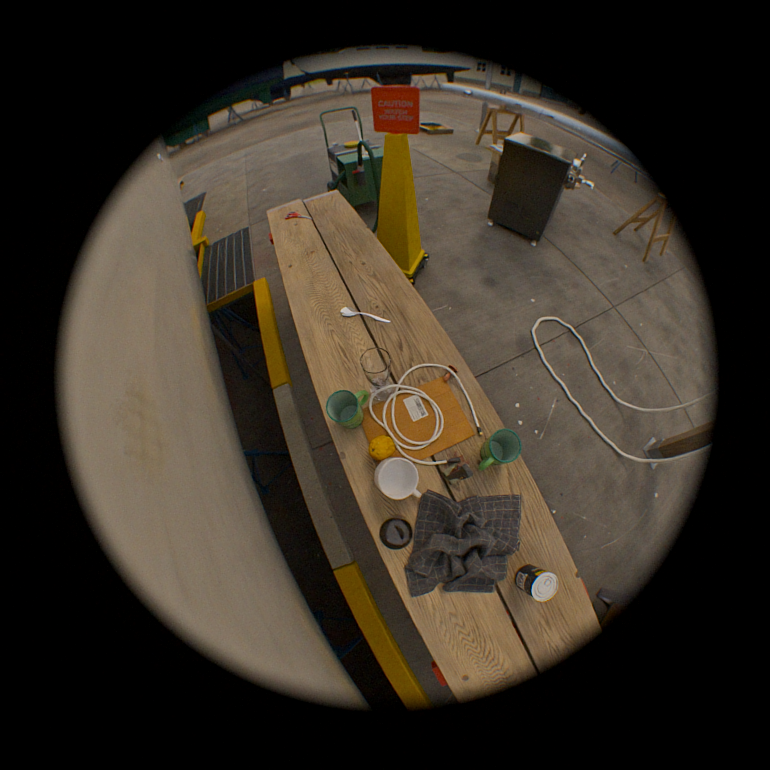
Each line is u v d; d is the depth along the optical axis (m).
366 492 0.681
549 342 1.609
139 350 0.338
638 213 1.846
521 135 1.526
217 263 2.205
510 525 0.610
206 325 0.872
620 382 1.443
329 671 0.385
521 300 1.777
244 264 2.137
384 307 0.958
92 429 0.186
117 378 0.261
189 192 3.538
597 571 0.950
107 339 0.255
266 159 3.738
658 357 1.511
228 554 0.351
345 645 1.907
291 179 3.016
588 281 1.880
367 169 1.886
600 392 1.423
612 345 1.578
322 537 1.092
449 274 1.909
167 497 0.276
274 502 2.648
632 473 1.167
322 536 1.094
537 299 1.780
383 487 0.666
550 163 1.378
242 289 1.887
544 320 1.690
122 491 0.198
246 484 0.663
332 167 2.175
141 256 0.405
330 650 0.518
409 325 0.916
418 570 0.558
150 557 0.188
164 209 0.606
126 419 0.255
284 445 2.946
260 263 2.115
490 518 0.614
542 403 1.422
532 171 1.527
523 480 0.666
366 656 1.842
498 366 1.553
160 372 0.391
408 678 0.746
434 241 2.106
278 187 2.921
